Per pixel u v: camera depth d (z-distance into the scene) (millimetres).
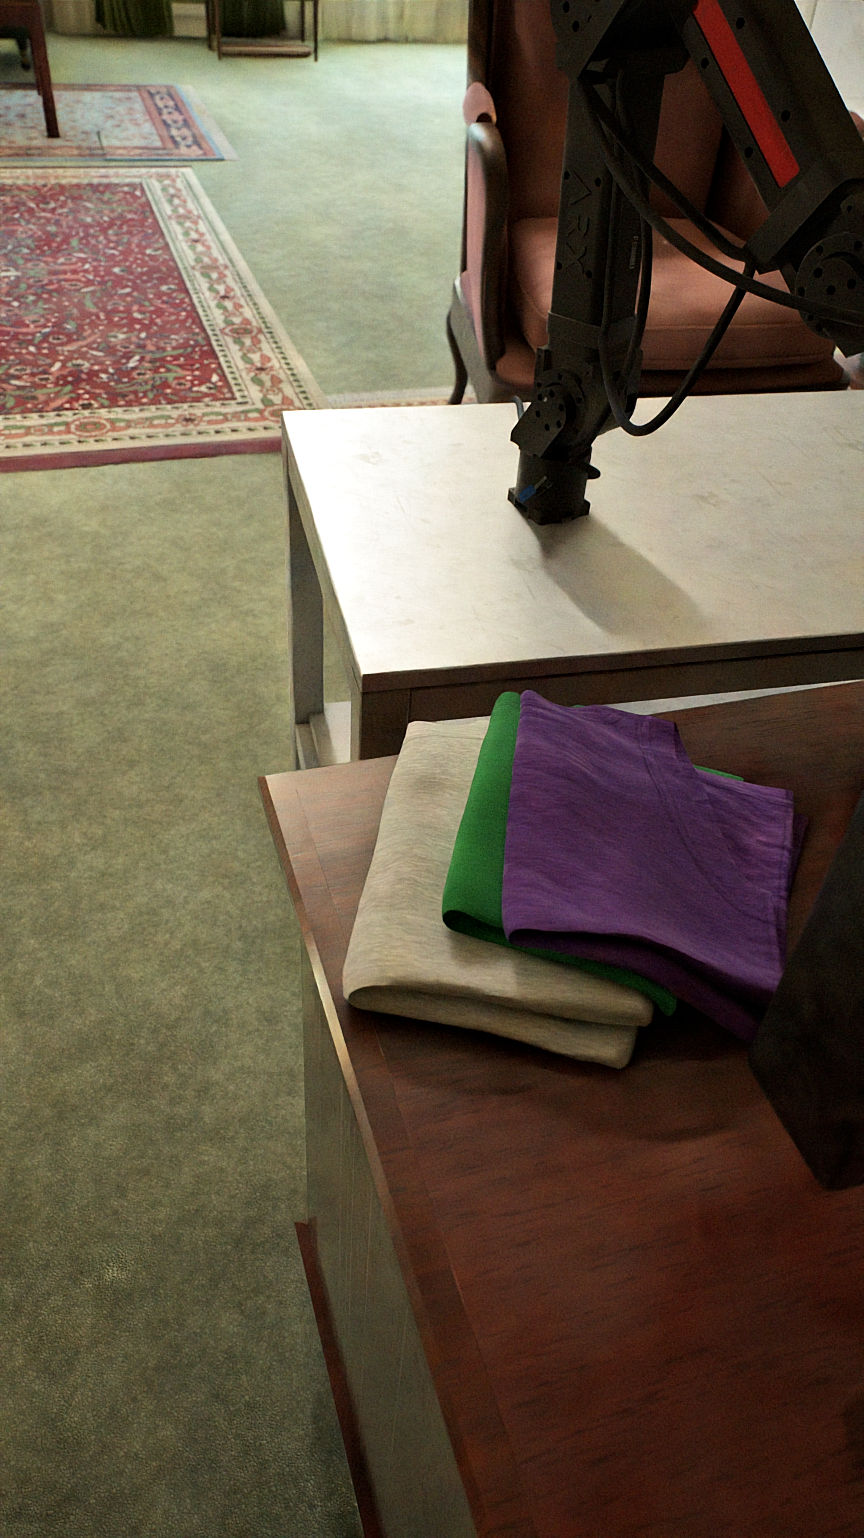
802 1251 418
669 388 1868
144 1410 916
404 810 560
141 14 6004
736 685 842
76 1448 892
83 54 5621
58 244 3232
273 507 2113
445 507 942
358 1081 462
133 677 1677
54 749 1540
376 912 506
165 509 2081
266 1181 1074
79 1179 1065
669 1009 480
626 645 798
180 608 1829
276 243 3396
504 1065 472
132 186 3761
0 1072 1148
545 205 2120
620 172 683
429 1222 417
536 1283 402
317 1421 917
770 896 538
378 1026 483
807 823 598
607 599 844
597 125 694
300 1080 1162
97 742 1557
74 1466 883
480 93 1839
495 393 1868
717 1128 455
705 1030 492
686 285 1819
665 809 569
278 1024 1214
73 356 2599
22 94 4768
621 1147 446
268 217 3605
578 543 908
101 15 5955
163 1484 877
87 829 1425
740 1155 446
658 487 996
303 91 5246
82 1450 892
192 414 2393
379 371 2664
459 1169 434
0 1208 1038
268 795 594
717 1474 359
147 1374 937
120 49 5798
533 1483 354
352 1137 579
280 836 571
